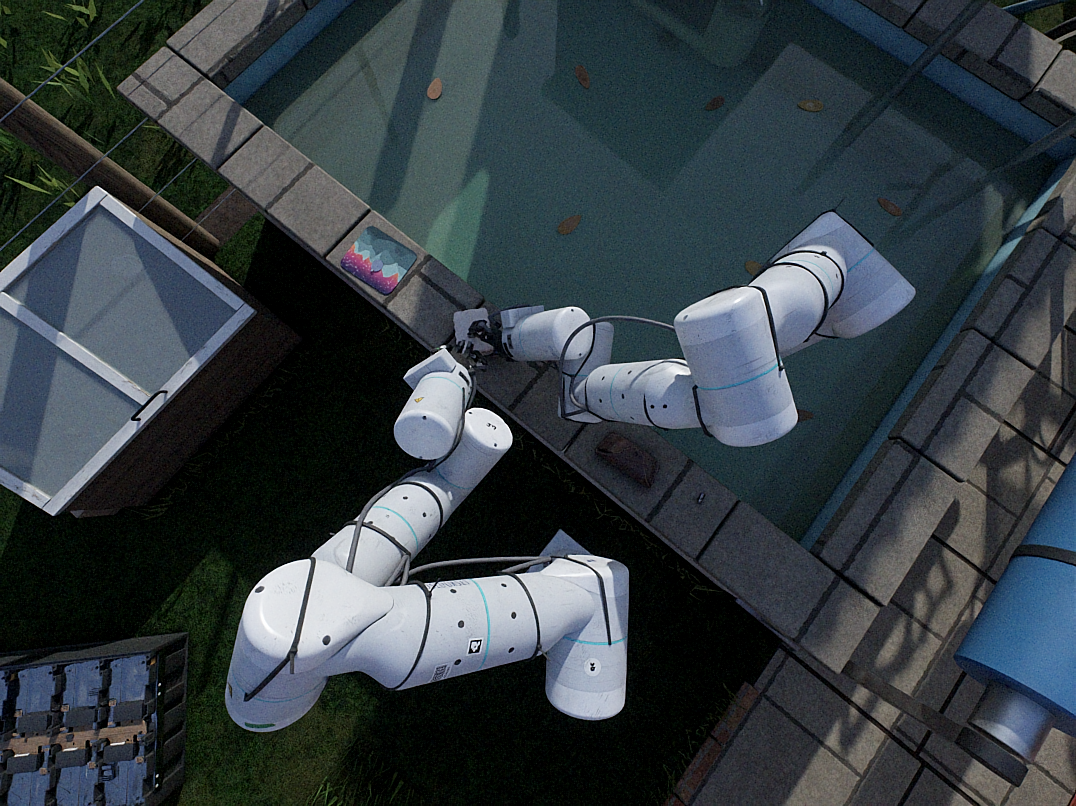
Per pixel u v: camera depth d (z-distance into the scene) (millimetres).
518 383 1060
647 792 1465
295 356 1702
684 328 472
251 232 1787
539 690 1514
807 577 992
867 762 1487
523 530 1602
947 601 1577
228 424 1656
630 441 1039
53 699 1362
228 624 1538
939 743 1499
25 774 1334
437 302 1092
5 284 1238
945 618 1567
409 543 576
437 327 1081
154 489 1583
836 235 654
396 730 1488
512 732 1491
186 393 1408
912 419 1058
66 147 1207
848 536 1008
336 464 1635
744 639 1548
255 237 1784
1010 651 789
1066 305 1108
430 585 477
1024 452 1670
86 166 1267
